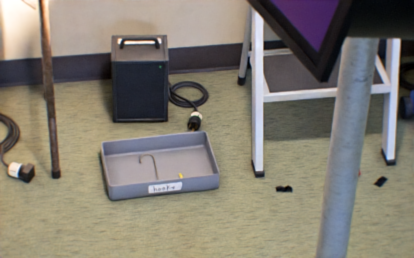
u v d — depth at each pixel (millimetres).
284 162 3422
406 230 3213
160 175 3357
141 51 3428
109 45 3638
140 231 3182
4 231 3168
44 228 3181
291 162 3423
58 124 3531
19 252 3108
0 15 3502
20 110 3579
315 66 1093
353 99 1596
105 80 3709
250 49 3735
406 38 1160
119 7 3553
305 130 3541
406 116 3564
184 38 3668
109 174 3354
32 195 3283
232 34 3689
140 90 3467
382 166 3420
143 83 3450
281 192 3320
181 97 3617
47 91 3177
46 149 3439
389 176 3387
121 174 3356
